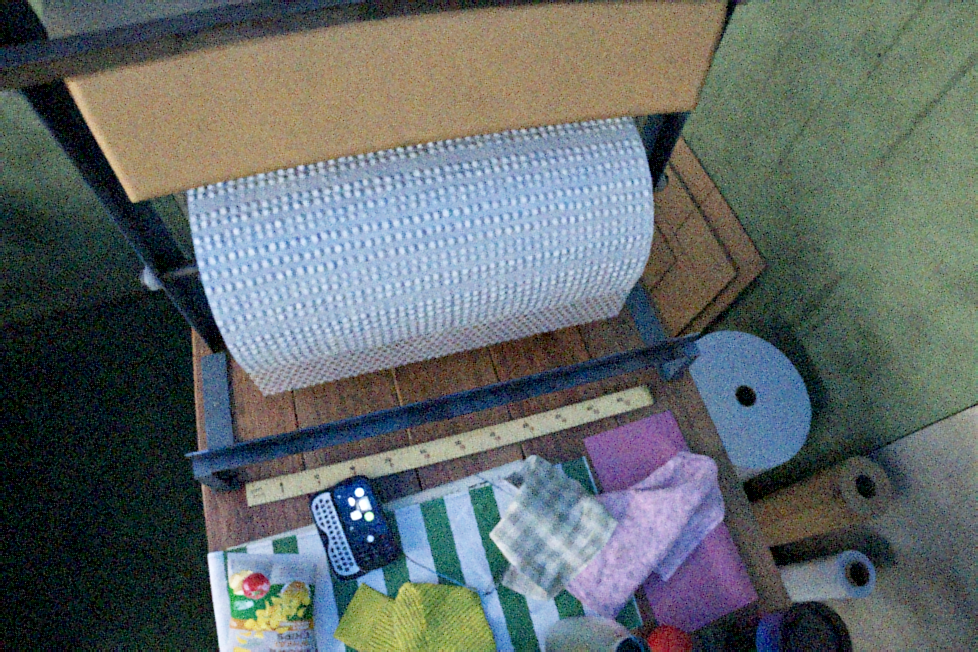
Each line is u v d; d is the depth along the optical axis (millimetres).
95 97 360
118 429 1540
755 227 1317
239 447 650
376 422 690
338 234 544
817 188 1084
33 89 401
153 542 1389
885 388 1013
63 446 1500
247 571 620
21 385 1585
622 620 659
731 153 1334
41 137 1167
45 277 1560
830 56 954
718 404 1143
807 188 1112
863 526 1127
